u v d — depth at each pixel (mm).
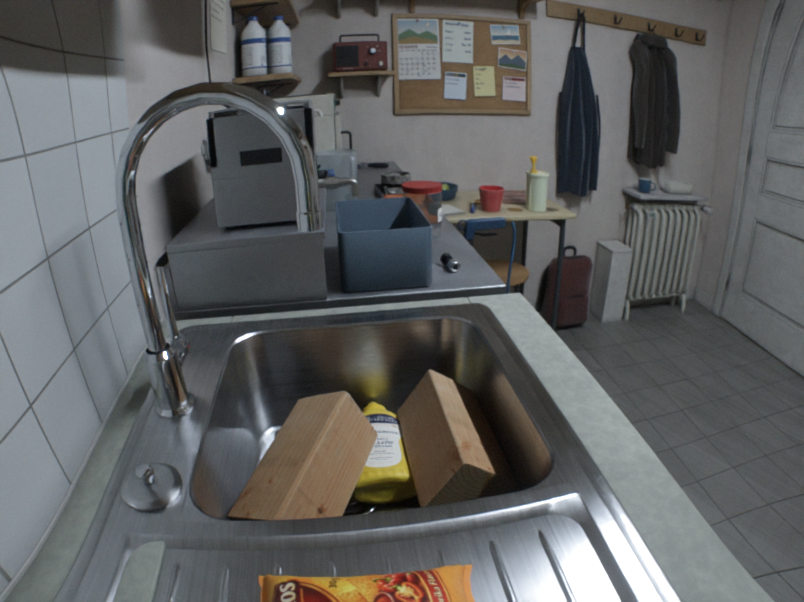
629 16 2026
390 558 354
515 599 306
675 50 2142
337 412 582
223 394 589
